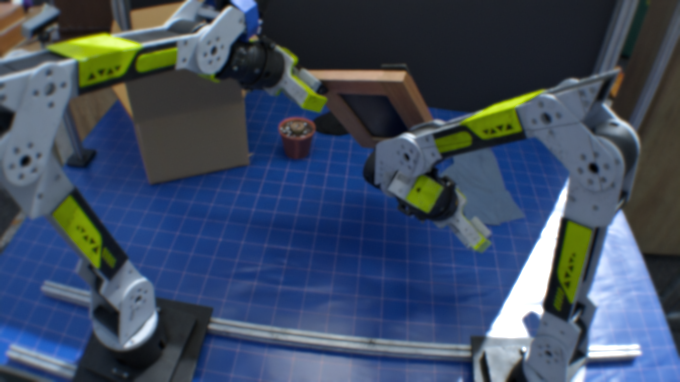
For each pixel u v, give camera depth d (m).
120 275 0.472
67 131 0.868
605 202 0.373
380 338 0.680
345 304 0.724
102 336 0.514
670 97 1.244
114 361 0.555
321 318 0.700
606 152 0.349
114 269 0.455
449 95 1.177
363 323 0.699
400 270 0.786
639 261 0.835
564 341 0.476
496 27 1.034
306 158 0.999
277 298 0.721
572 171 0.385
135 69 0.385
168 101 0.774
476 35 1.054
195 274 0.739
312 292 0.736
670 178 1.471
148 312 0.537
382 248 0.821
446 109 1.207
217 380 0.600
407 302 0.736
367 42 1.094
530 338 0.663
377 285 0.758
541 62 1.082
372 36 1.082
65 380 0.552
